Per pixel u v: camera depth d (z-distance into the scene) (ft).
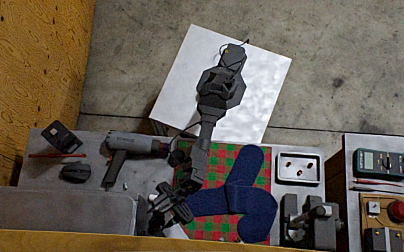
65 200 4.203
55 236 1.842
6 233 1.847
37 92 6.347
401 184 4.937
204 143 4.459
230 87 5.848
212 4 8.981
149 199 5.072
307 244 4.269
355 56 8.633
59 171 5.241
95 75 8.517
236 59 6.070
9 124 5.597
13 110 5.674
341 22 8.851
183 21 8.868
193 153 4.309
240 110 6.036
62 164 5.266
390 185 4.933
